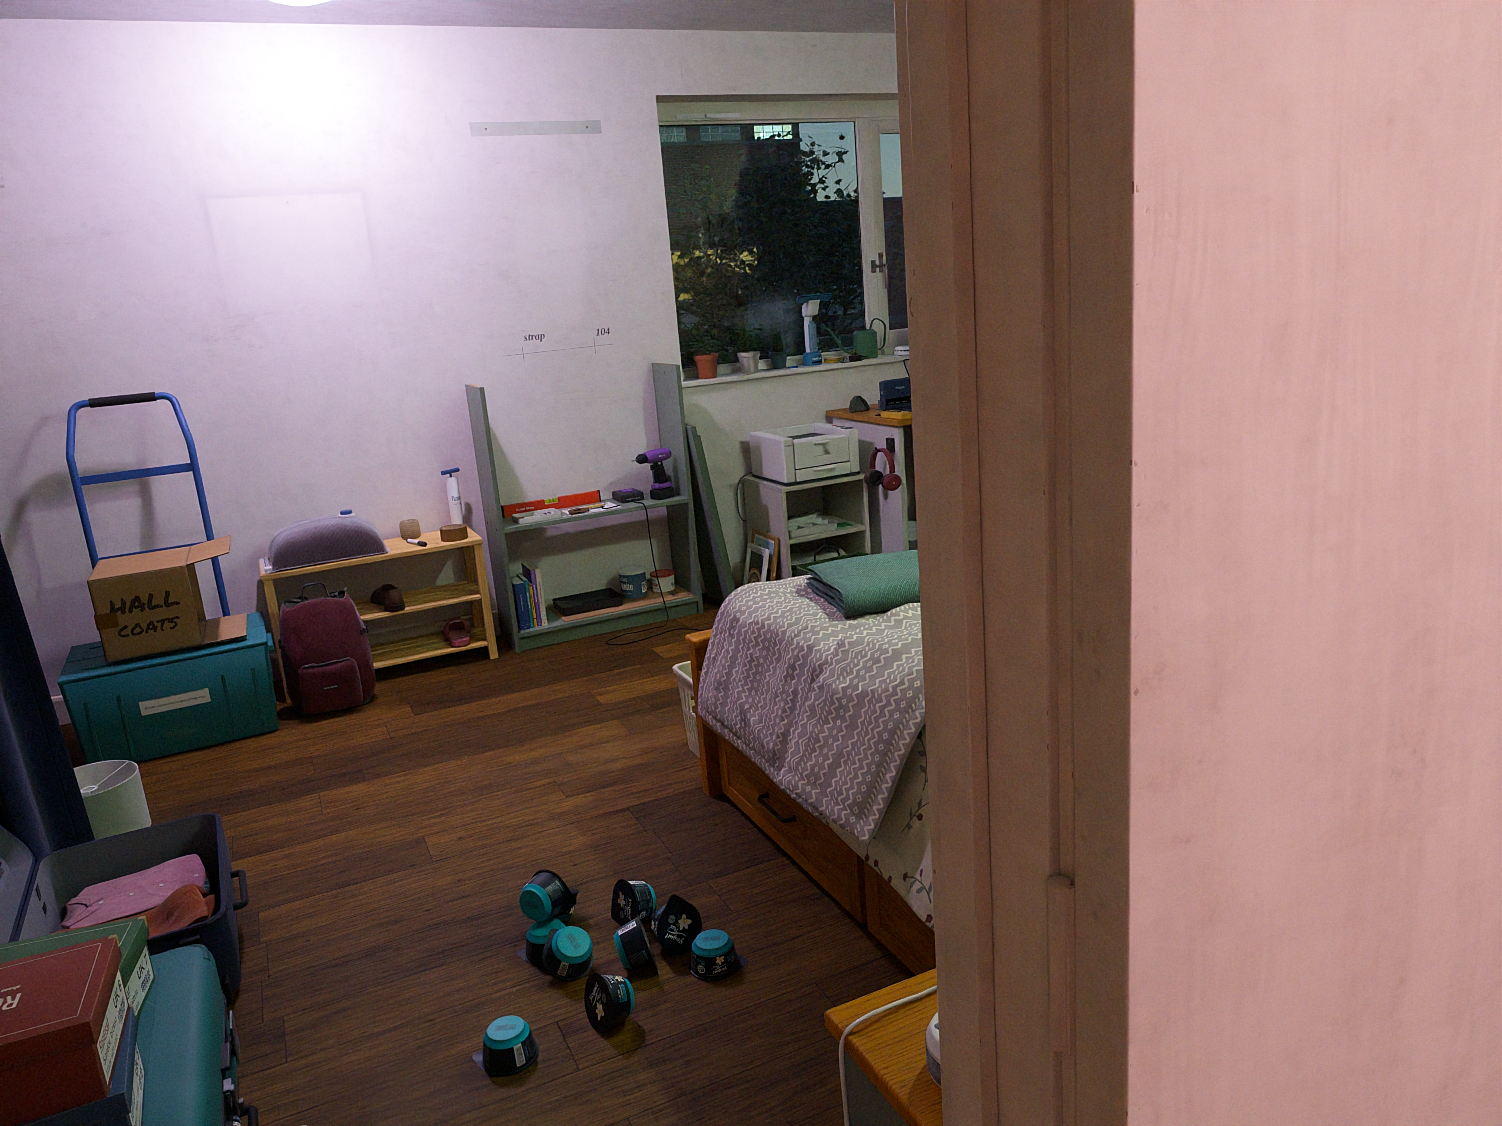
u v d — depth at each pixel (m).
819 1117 1.761
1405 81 0.410
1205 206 0.396
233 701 3.540
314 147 3.870
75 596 3.822
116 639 3.381
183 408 3.853
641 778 3.047
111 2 3.361
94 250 3.651
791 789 1.996
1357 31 0.399
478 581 4.115
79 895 2.458
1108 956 0.477
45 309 3.625
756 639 2.470
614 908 2.365
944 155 0.468
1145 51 0.376
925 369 0.509
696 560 4.484
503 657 4.195
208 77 3.694
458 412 4.259
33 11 3.385
